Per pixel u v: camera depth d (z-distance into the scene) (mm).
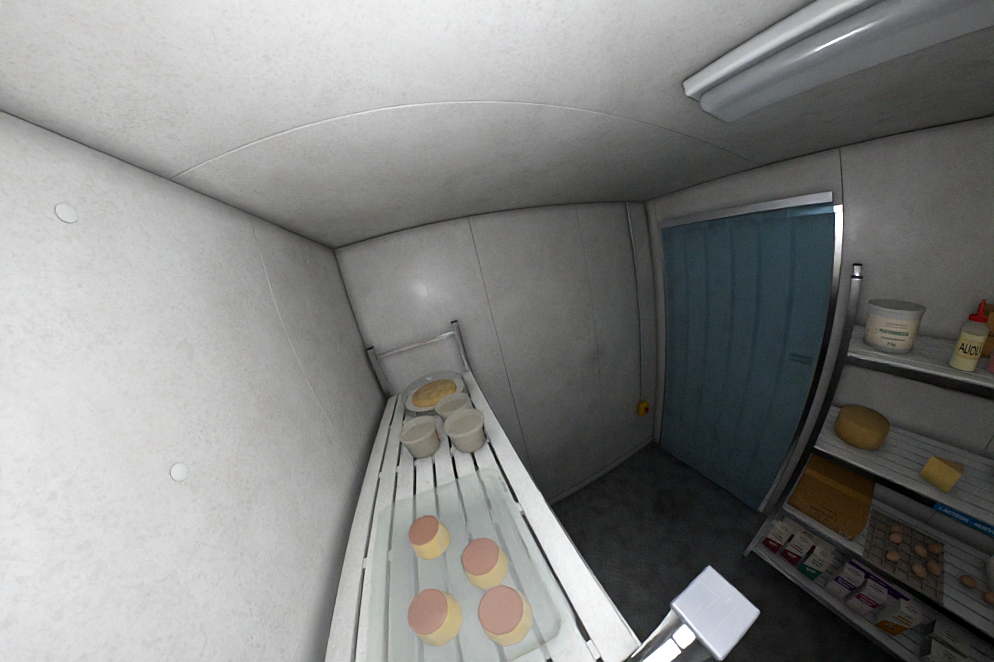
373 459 620
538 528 351
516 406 1368
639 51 215
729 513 1125
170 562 88
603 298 1430
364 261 937
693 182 980
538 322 1302
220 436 212
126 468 86
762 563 763
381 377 1021
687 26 159
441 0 128
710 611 62
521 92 303
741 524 1022
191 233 211
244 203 320
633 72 262
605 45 209
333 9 103
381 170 442
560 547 309
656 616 778
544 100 332
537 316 1292
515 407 1369
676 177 887
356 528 391
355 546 349
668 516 1302
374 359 995
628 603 890
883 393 434
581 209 1251
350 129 281
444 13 144
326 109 221
